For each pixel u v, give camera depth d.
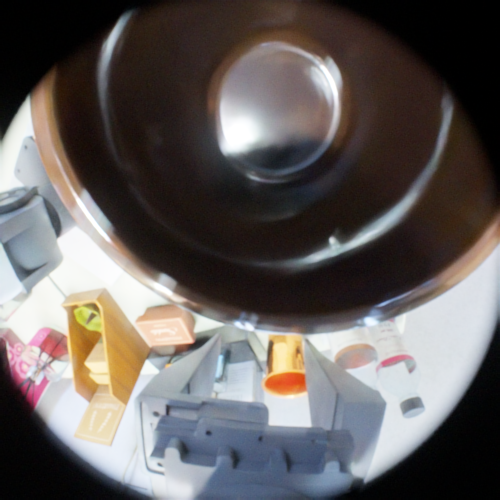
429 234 0.105
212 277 0.120
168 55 0.124
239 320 0.109
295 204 0.209
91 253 0.339
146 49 0.103
